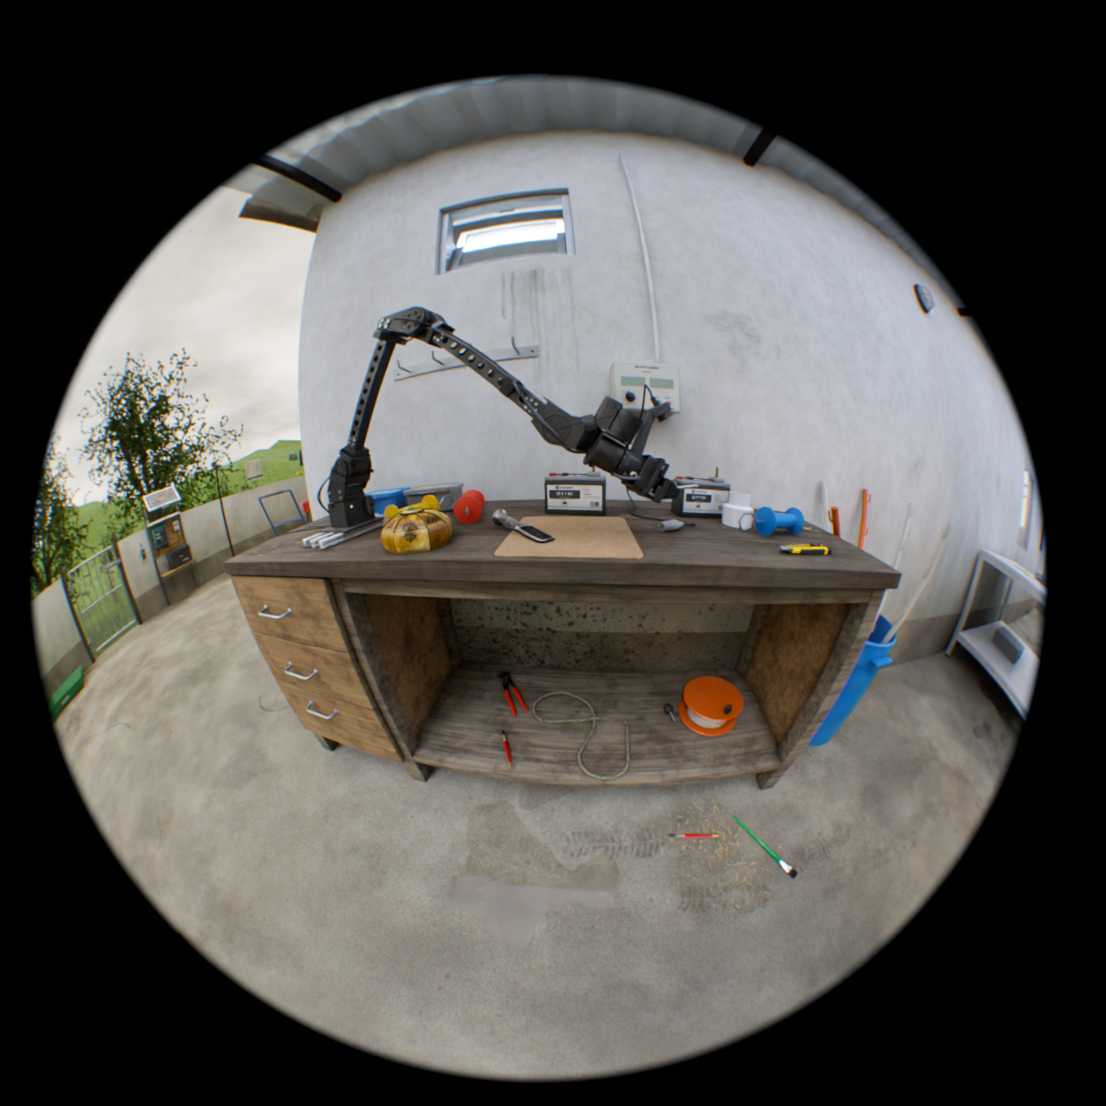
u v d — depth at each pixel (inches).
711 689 37.85
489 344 32.29
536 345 31.80
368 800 31.88
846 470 30.05
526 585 21.29
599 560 18.59
